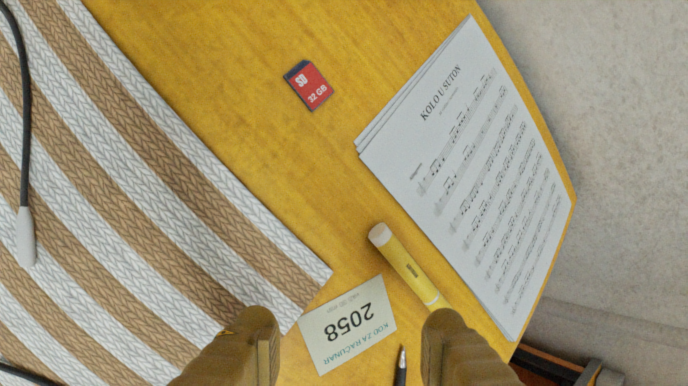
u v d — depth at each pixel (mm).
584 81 277
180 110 171
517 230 300
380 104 232
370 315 221
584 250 460
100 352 137
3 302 111
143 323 152
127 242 151
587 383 437
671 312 334
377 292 224
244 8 189
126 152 153
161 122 162
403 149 236
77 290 135
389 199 232
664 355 340
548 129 345
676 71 183
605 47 232
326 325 206
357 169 221
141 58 160
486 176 279
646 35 190
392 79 238
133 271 152
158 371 152
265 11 195
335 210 213
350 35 223
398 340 232
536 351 604
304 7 208
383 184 227
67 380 125
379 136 227
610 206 356
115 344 142
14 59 118
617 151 296
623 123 268
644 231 326
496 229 283
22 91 119
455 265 257
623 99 251
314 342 201
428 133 248
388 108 234
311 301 203
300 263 196
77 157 139
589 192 374
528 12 274
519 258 302
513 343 303
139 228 155
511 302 295
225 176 178
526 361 589
